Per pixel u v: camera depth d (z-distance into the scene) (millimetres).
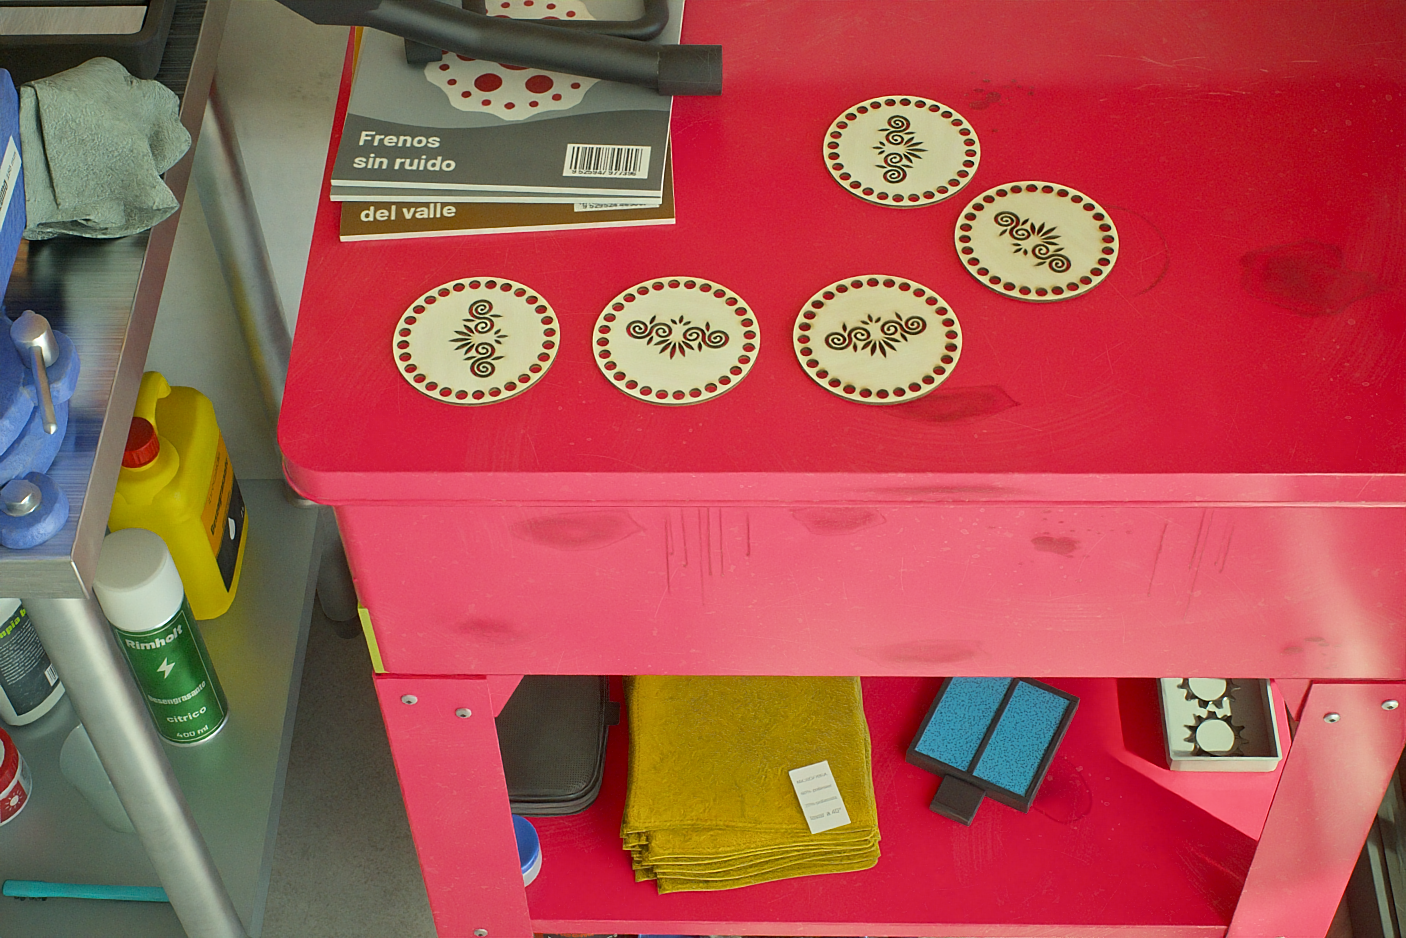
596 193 1342
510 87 1398
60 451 1235
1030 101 1397
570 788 1716
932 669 1404
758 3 1464
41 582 1206
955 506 1234
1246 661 1387
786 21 1452
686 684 1750
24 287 1315
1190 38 1430
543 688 1773
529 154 1359
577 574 1326
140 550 1673
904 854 1714
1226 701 1788
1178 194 1342
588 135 1368
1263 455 1214
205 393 1985
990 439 1227
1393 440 1218
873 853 1702
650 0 1421
